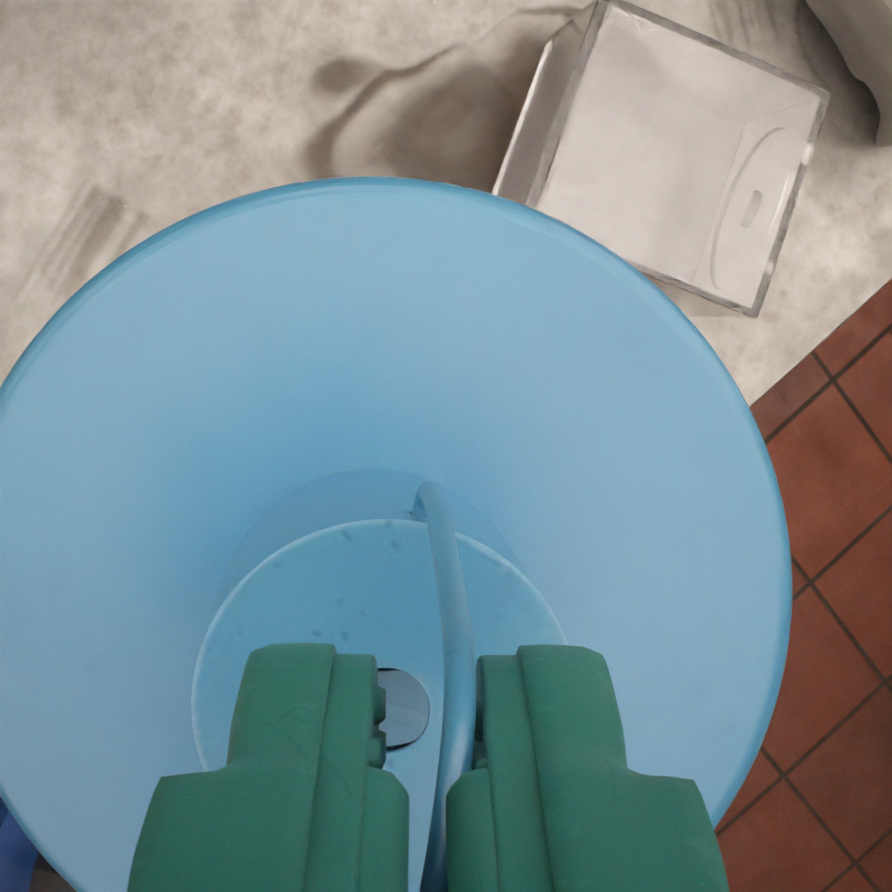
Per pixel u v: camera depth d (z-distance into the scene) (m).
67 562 0.190
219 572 0.193
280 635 0.154
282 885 0.080
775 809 1.502
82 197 0.469
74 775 0.194
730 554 0.200
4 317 0.469
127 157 0.470
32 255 0.468
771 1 0.500
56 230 0.469
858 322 1.464
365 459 0.193
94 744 0.193
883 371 1.473
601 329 0.194
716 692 0.202
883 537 1.491
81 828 0.195
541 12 0.487
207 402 0.190
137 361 0.188
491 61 0.486
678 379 0.196
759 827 1.502
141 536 0.191
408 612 0.155
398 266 0.190
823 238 0.511
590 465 0.196
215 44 0.471
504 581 0.156
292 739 0.098
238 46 0.472
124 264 0.187
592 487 0.197
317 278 0.190
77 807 0.194
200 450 0.190
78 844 0.195
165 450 0.190
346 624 0.154
